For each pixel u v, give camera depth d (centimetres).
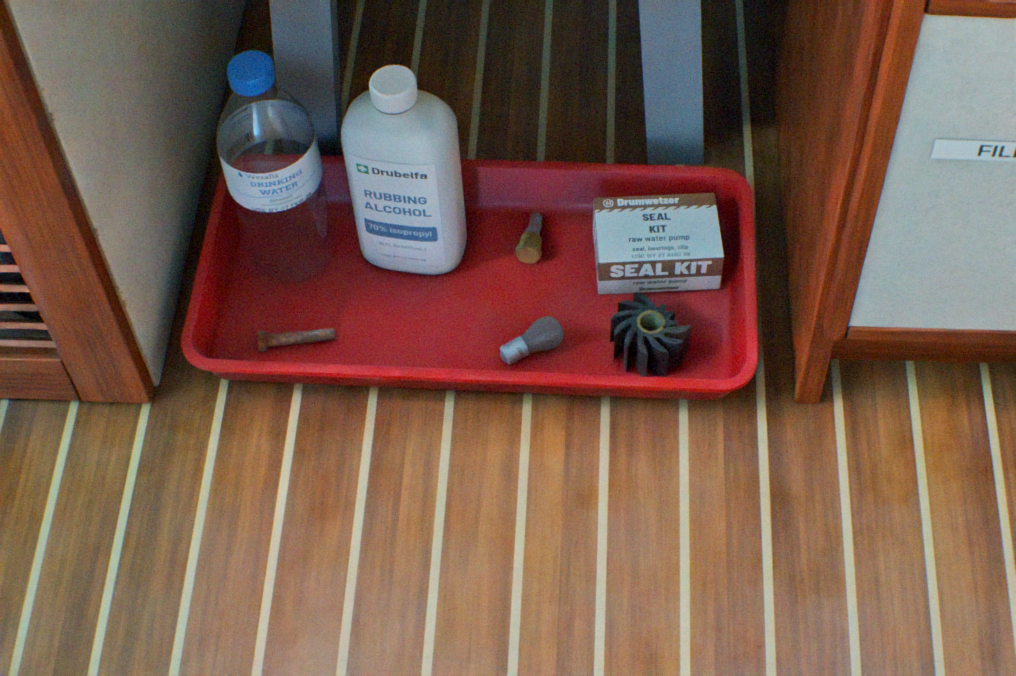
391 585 101.8
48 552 103.8
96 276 97.4
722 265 111.9
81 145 92.5
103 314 100.9
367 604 101.0
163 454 108.1
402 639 99.5
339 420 109.3
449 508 105.0
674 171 116.4
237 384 111.3
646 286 113.7
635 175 116.6
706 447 107.1
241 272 117.0
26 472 107.6
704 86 126.8
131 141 102.7
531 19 132.0
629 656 98.3
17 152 87.4
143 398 109.6
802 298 105.8
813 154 101.5
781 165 119.7
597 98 126.4
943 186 86.3
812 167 101.9
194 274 117.3
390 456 107.5
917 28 75.8
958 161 84.4
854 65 85.0
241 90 100.6
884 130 82.3
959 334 97.8
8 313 113.9
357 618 100.5
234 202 118.3
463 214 113.6
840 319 97.1
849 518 103.5
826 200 95.3
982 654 97.3
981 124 81.8
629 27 131.1
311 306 114.9
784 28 118.6
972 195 86.7
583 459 106.8
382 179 106.7
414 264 114.5
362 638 99.6
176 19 112.5
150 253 108.3
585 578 101.6
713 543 102.8
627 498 105.0
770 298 114.2
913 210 88.2
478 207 119.7
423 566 102.5
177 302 115.8
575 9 132.6
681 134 119.4
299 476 106.8
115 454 108.2
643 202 114.2
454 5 133.4
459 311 114.2
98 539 104.3
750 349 106.8
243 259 117.7
